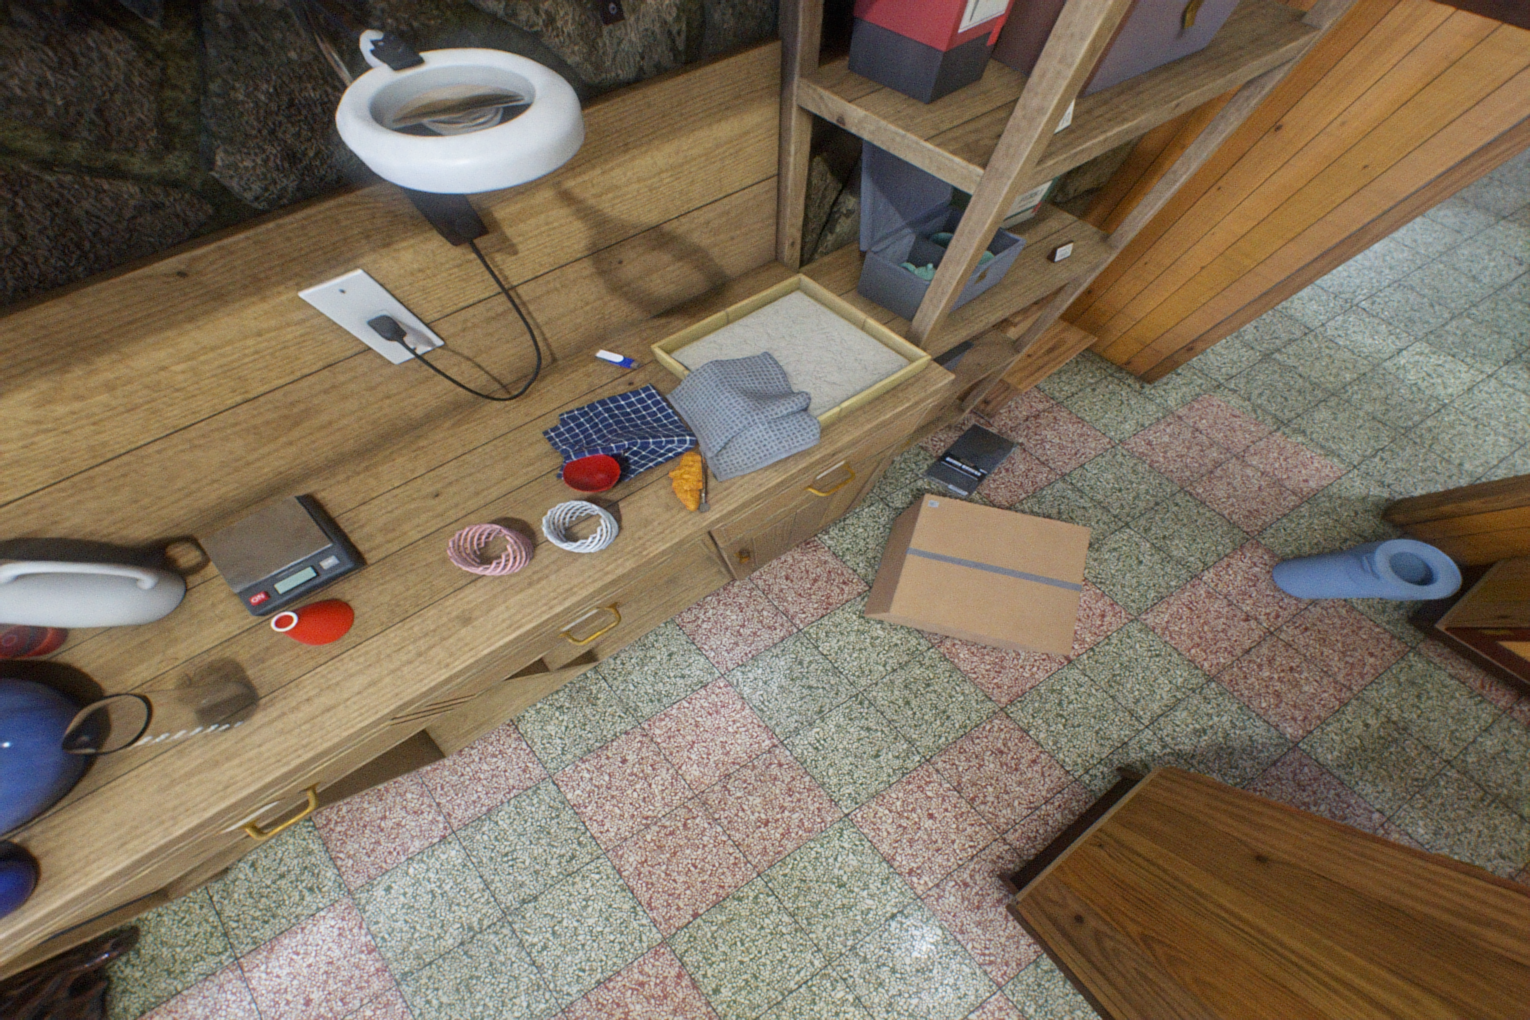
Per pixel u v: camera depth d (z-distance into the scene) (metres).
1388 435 1.623
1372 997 0.599
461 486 0.619
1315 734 1.270
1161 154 1.212
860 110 0.491
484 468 0.629
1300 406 1.668
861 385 0.658
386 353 0.528
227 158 0.355
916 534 1.169
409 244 0.453
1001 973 1.083
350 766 0.633
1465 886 0.640
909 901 1.133
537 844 1.178
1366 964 0.629
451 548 0.532
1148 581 1.430
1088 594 1.415
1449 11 0.816
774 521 0.849
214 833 0.542
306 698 0.521
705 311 0.732
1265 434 1.625
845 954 1.096
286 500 0.582
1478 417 1.650
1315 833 0.811
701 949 1.100
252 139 0.353
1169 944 0.791
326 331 0.478
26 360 0.371
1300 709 1.294
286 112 0.354
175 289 0.385
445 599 0.562
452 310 0.535
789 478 0.643
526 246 0.520
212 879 1.121
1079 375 1.720
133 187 0.345
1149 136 1.202
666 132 0.500
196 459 0.515
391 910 1.128
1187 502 1.528
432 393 0.617
